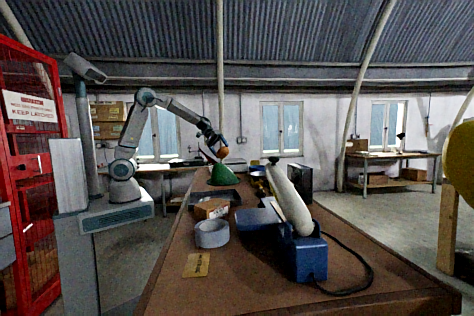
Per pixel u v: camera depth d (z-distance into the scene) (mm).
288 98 3888
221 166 1336
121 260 2064
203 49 2958
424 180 3976
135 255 2141
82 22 2597
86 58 2754
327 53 3254
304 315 363
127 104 3513
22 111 1395
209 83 3279
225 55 3049
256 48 3058
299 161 4072
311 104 3972
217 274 471
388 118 4328
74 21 2590
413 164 4488
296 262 422
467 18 3265
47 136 3218
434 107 4395
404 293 407
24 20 2537
